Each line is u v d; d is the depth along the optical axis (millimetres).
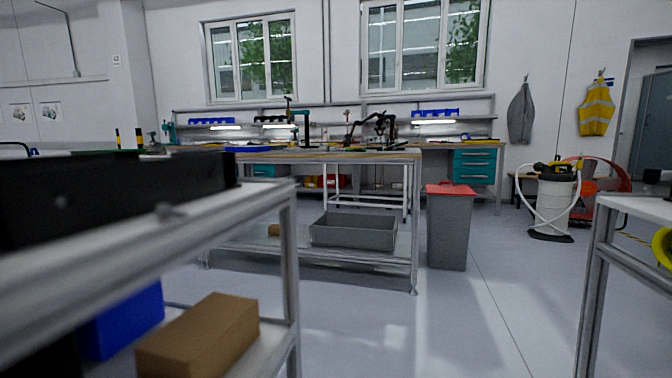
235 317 577
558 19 3758
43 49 6110
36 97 6393
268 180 668
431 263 2225
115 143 6015
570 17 3724
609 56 3688
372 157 1793
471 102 4170
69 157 544
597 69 3739
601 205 917
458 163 3668
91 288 243
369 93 4635
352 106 4626
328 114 4751
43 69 6204
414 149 2152
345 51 4513
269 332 661
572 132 3917
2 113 6747
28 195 280
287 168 4836
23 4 6041
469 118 4150
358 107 4603
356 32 4424
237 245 2175
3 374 445
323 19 4505
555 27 3779
